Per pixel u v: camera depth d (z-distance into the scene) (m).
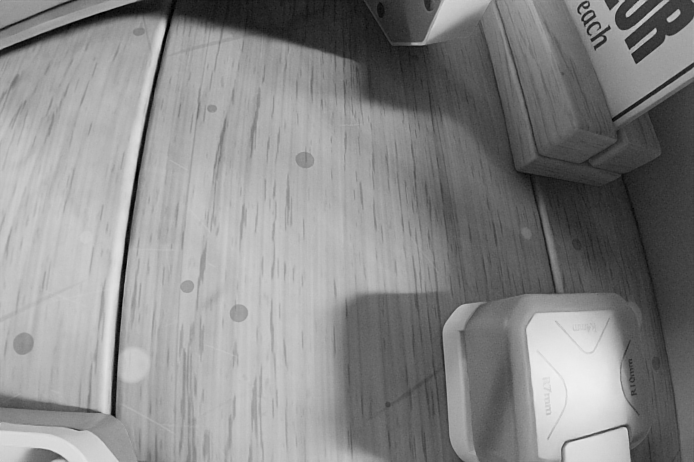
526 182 0.148
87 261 0.095
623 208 0.162
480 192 0.139
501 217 0.138
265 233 0.112
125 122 0.111
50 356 0.085
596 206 0.156
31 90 0.105
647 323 0.144
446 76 0.155
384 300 0.115
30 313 0.087
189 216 0.107
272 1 0.144
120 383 0.089
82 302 0.092
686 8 0.092
